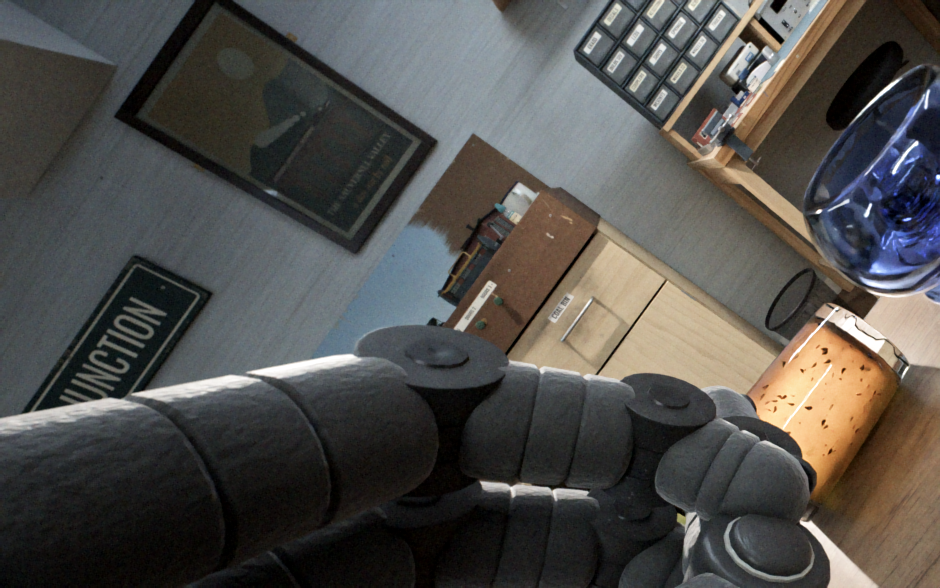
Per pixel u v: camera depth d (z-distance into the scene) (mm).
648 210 2253
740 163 1683
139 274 1804
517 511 126
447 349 111
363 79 1867
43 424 68
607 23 1739
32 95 1511
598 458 118
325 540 103
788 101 1685
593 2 2012
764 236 2427
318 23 1796
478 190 2044
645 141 2183
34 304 1759
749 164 2329
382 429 94
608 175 2174
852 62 2352
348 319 2022
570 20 2005
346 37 1826
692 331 1833
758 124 1675
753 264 2445
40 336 1783
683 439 124
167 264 1834
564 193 1973
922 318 416
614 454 119
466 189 2031
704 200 2310
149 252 1812
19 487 62
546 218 1599
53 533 63
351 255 1983
